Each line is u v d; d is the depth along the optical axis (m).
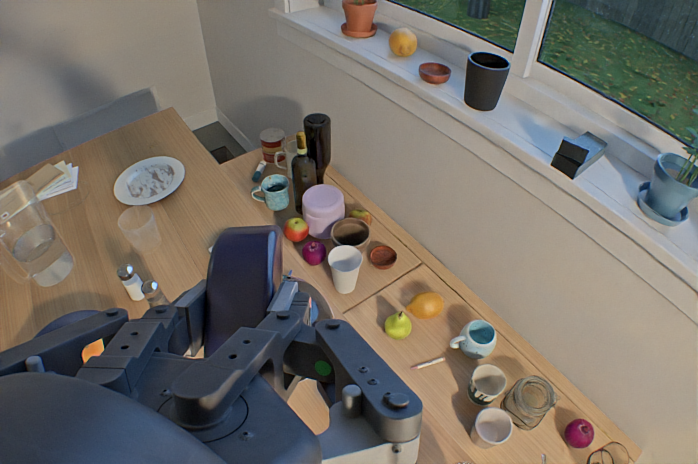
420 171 1.144
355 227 1.216
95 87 1.934
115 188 0.958
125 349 0.106
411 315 1.097
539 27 0.809
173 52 2.102
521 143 0.793
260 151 1.585
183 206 0.941
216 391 0.086
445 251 1.213
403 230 1.309
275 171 1.501
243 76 1.905
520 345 1.032
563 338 0.947
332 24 1.227
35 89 1.722
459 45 1.004
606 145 0.750
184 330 0.152
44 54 1.654
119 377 0.088
